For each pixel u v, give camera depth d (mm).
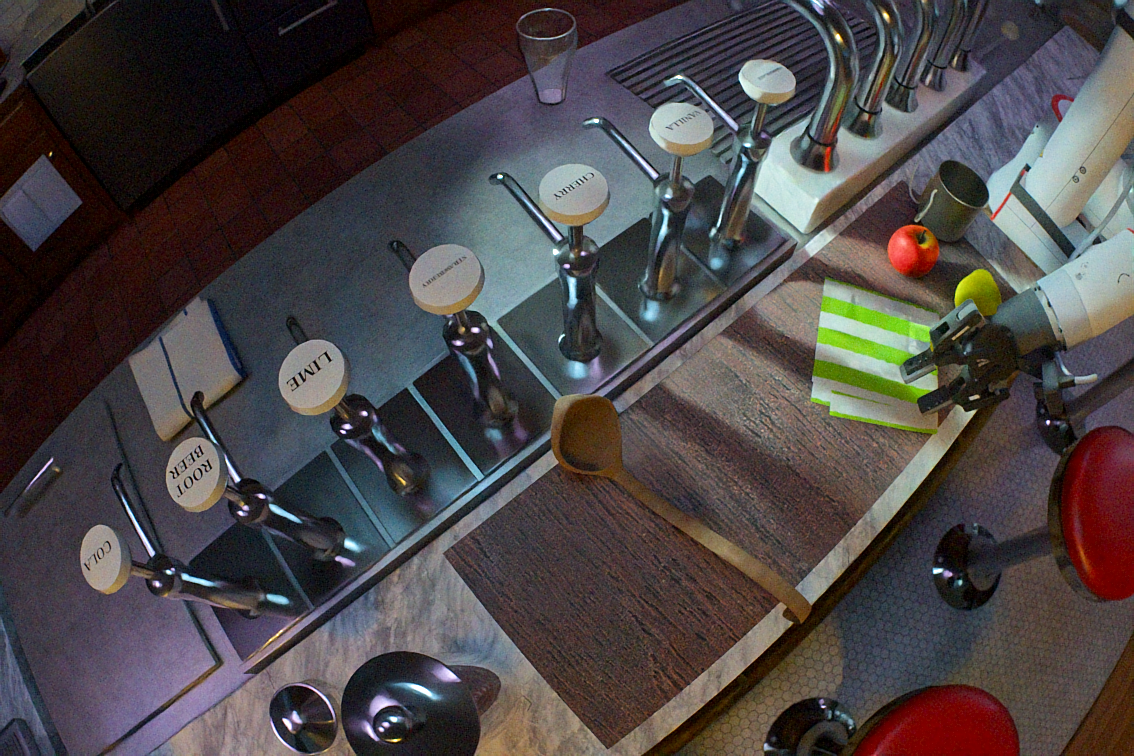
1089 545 810
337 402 402
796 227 788
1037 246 549
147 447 691
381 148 2051
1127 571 779
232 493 423
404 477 593
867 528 617
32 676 560
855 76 594
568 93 892
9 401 1722
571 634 587
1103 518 822
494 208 808
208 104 1847
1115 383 1284
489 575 611
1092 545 808
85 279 1917
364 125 2103
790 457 649
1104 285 432
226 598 512
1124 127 386
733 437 660
